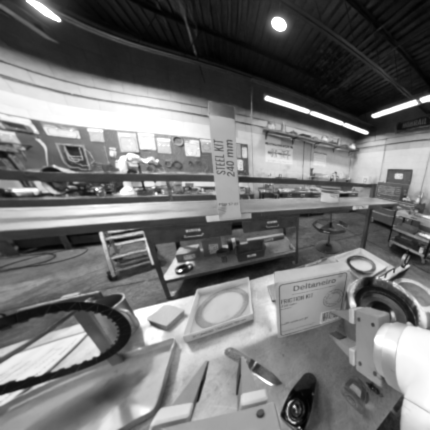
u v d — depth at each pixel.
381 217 4.444
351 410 0.297
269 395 0.313
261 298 0.596
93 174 0.317
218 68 2.427
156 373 0.311
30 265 1.515
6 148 1.753
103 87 2.161
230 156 0.292
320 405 0.303
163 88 2.625
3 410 0.243
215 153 0.276
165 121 2.810
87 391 0.262
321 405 0.304
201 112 3.109
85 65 1.992
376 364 0.169
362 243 1.072
